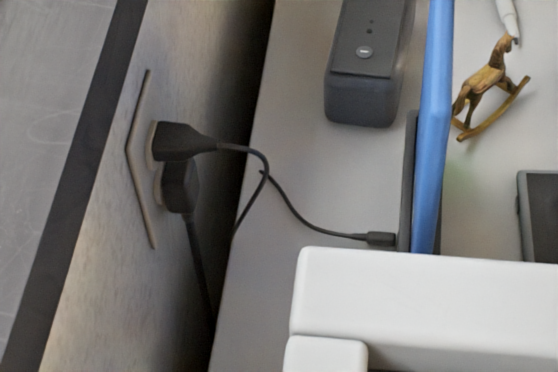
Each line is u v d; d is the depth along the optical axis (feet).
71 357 1.766
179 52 2.455
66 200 1.557
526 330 1.762
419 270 1.848
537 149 2.778
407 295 1.817
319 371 1.734
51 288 1.516
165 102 2.344
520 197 2.641
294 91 2.957
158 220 2.294
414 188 2.437
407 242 2.389
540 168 2.738
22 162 1.542
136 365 2.244
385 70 2.676
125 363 2.145
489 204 2.673
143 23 2.095
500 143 2.798
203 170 2.875
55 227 1.514
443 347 1.768
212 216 3.074
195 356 2.956
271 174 2.772
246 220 2.682
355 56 2.713
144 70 2.130
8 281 1.410
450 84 1.783
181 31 2.461
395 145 2.813
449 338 1.763
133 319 2.187
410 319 1.787
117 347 2.070
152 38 2.179
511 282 1.822
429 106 1.776
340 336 1.786
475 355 1.773
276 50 3.064
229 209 3.391
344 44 2.743
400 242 2.390
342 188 2.731
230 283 2.564
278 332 2.471
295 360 1.749
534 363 1.769
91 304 1.864
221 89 3.075
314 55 3.043
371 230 2.642
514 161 2.757
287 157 2.806
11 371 1.375
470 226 2.633
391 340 1.775
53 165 1.535
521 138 2.805
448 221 2.646
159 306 2.433
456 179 2.729
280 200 2.717
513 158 2.763
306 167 2.781
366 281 1.839
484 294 1.810
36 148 1.557
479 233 2.618
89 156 1.659
